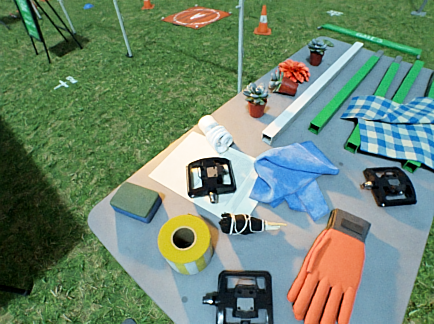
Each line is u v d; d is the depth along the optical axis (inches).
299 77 30.82
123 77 89.06
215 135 22.80
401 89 28.47
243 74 85.59
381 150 22.16
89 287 42.70
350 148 23.73
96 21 137.32
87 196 56.01
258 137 25.26
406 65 34.63
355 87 29.47
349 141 22.90
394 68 31.82
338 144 24.28
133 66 95.15
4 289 38.07
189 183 20.88
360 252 16.44
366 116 25.03
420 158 21.12
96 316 39.48
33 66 103.27
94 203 54.25
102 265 45.46
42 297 41.48
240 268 17.05
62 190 57.34
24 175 60.29
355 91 30.20
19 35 131.53
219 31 112.71
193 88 82.27
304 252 17.54
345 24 116.93
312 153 23.33
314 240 18.08
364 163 22.59
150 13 138.99
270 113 27.63
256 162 21.66
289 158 22.09
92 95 83.46
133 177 22.59
